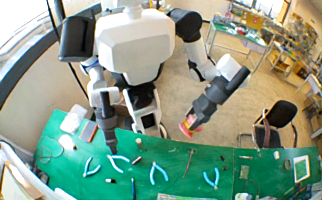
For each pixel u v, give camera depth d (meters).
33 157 0.472
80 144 0.602
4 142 0.250
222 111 1.759
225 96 0.392
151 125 0.821
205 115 0.415
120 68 0.392
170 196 0.470
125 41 0.325
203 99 0.446
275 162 0.560
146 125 0.800
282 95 2.078
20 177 0.162
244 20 1.984
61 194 0.377
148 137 0.668
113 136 0.490
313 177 0.381
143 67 0.446
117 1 0.258
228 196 0.468
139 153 0.611
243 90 2.054
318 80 1.425
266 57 2.836
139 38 0.337
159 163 0.585
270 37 3.361
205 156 0.612
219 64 0.394
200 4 3.634
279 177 0.488
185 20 0.402
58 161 0.514
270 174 0.516
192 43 0.505
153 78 0.516
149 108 0.759
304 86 2.483
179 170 0.566
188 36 0.453
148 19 0.339
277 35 3.465
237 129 1.583
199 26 0.435
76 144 0.598
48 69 0.704
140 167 0.567
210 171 0.561
